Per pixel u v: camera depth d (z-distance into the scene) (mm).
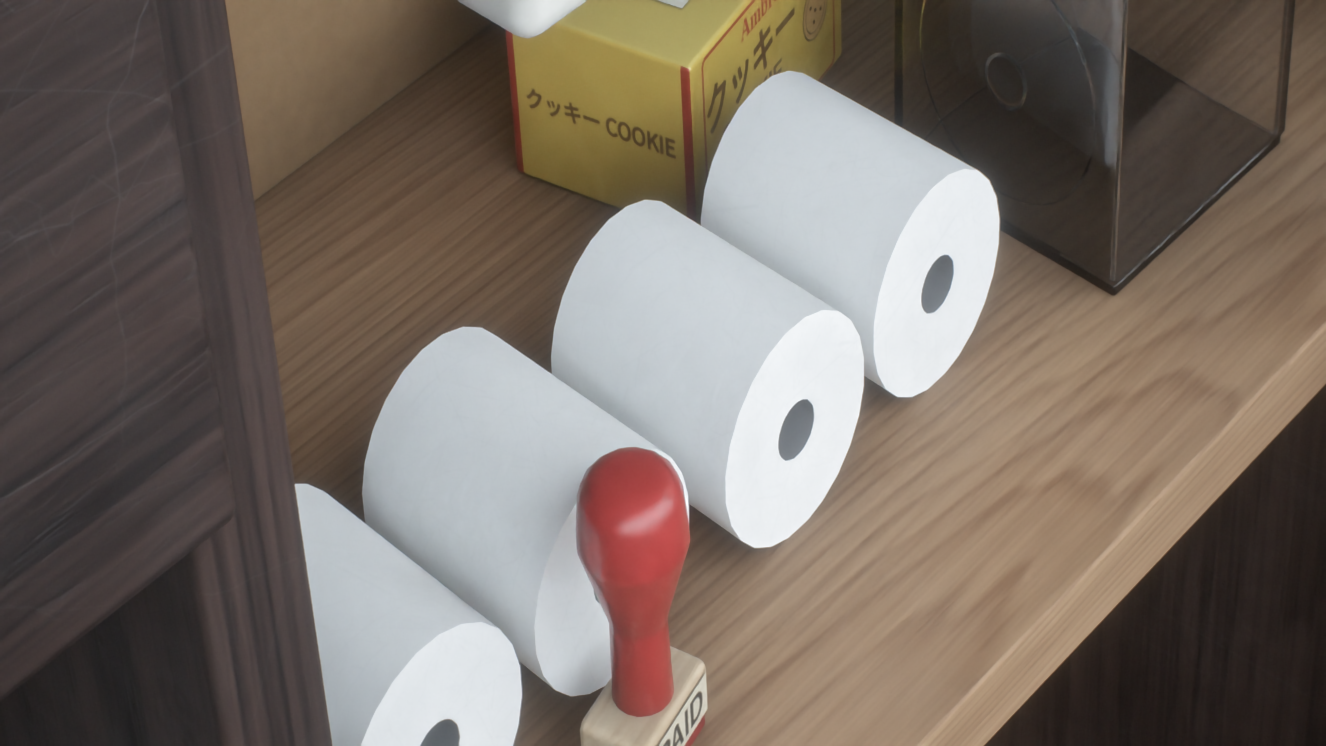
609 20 721
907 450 668
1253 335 690
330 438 685
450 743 579
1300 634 910
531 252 733
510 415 606
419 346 708
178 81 359
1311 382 696
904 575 638
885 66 782
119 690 431
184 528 360
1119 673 986
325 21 755
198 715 412
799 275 669
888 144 668
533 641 594
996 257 719
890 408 679
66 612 349
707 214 686
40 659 349
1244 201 728
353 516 600
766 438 628
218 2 359
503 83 789
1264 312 696
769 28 740
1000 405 678
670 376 629
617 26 719
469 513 601
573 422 604
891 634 625
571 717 613
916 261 660
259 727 413
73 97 323
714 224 685
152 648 415
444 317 716
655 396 632
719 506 628
